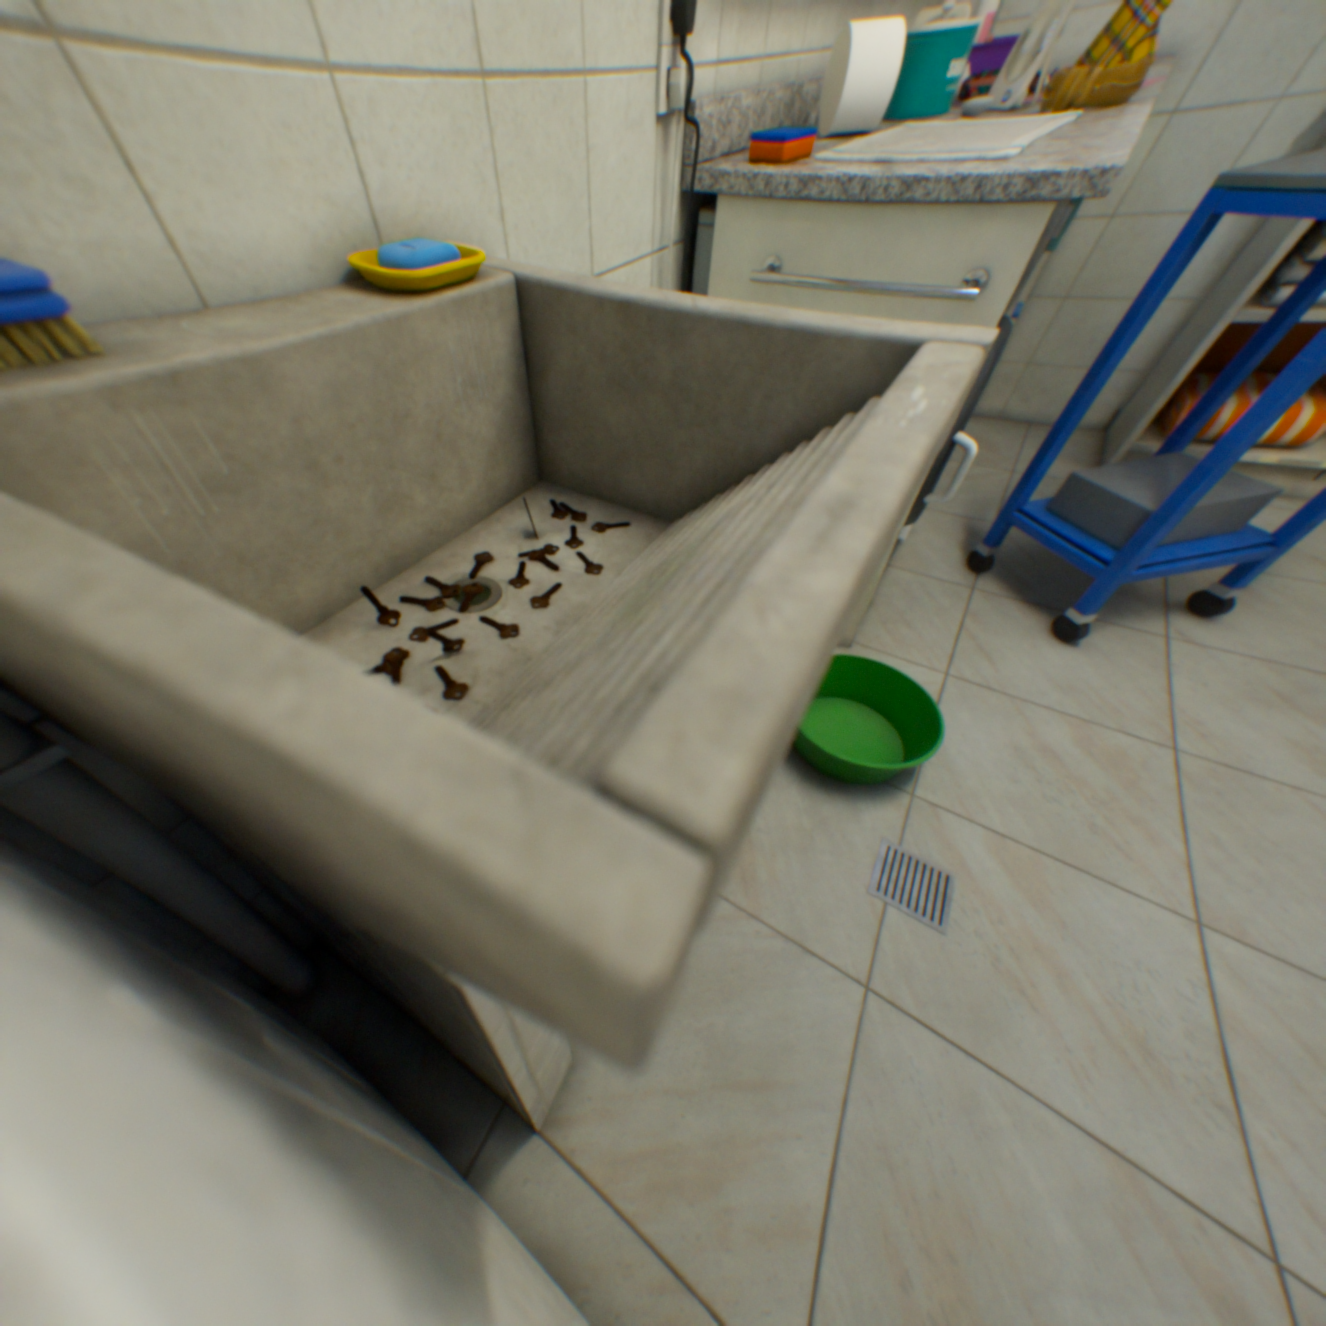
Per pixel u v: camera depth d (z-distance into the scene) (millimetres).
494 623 614
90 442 421
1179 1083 884
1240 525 1442
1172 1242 785
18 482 403
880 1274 743
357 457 581
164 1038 207
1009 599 1632
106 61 460
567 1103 828
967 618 1574
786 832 1110
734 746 198
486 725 449
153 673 224
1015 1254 763
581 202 874
